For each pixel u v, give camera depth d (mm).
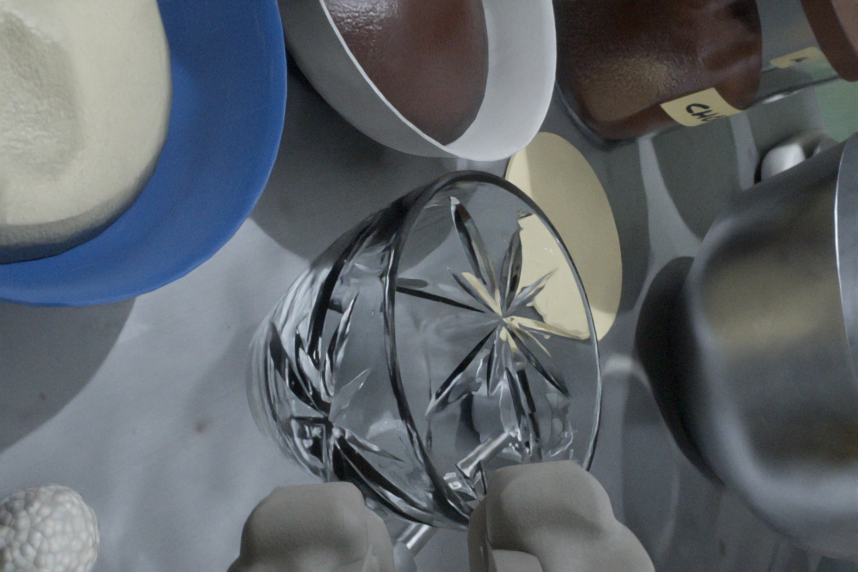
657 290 499
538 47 365
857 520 408
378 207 336
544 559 114
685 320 469
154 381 252
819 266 400
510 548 117
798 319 402
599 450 423
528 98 355
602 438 427
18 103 209
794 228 419
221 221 225
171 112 252
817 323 395
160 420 251
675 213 536
